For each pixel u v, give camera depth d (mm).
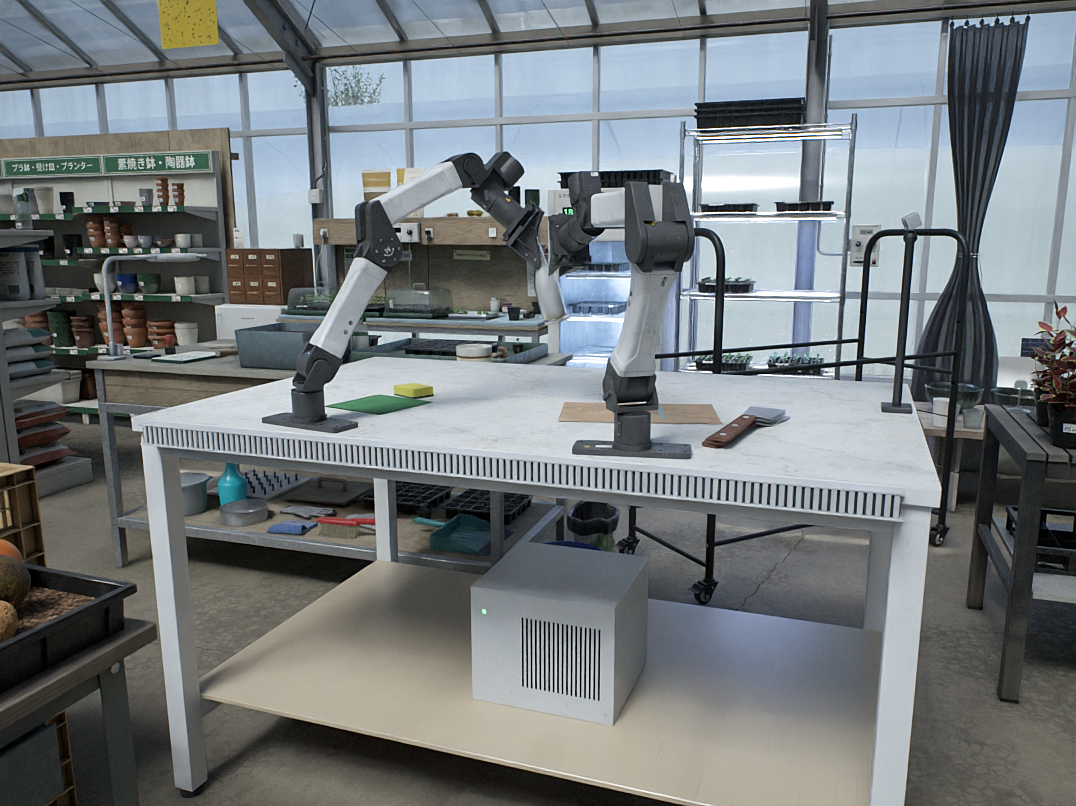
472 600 1843
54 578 1123
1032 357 2489
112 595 1051
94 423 5791
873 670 2012
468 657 2079
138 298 5539
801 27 4398
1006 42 4007
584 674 1782
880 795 1372
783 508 1297
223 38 5382
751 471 1340
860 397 1955
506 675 1849
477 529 3089
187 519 3218
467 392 2030
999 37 3990
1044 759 2062
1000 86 4046
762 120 4117
